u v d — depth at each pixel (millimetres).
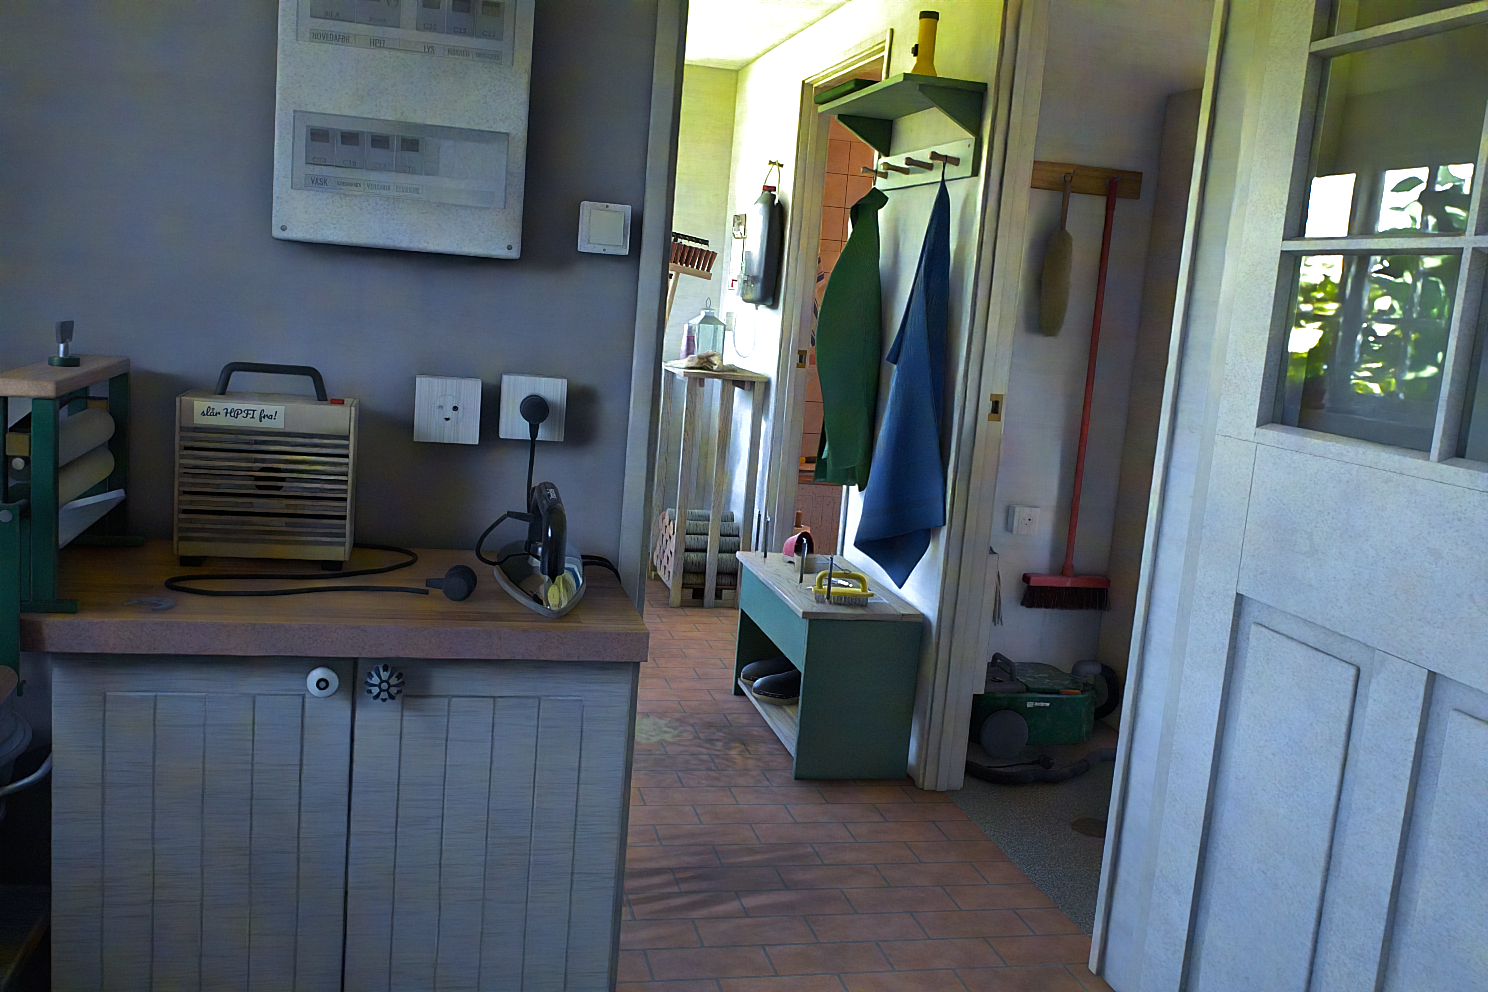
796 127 4887
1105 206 3952
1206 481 2084
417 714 1447
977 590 3382
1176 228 3861
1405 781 1596
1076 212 3935
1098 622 4178
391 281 1713
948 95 3249
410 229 1648
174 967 1432
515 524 1801
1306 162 1853
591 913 1530
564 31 1710
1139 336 4034
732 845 2998
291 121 1597
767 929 2616
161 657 1376
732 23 4879
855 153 6089
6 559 1273
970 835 3169
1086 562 4134
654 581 5594
